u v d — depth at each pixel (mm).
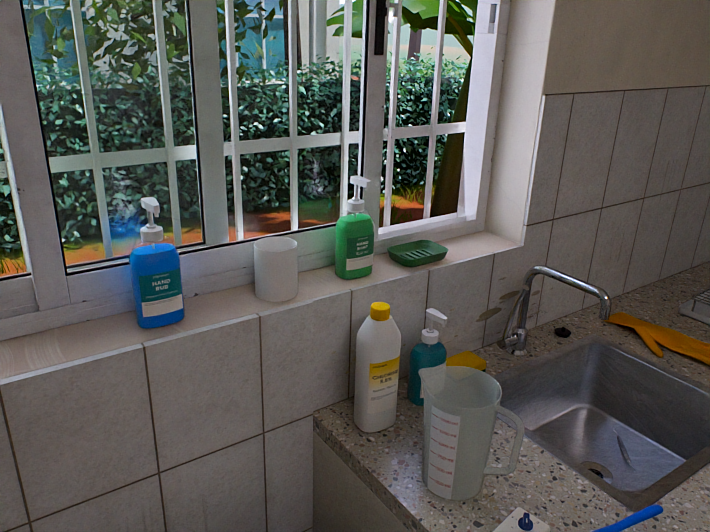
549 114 1303
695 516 956
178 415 997
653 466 1335
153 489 1017
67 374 863
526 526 877
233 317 1019
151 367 938
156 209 892
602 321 1595
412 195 6041
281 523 1229
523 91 1320
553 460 1071
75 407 887
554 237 1467
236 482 1121
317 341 1130
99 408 910
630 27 1380
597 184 1499
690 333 1545
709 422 1292
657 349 1438
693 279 1890
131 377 924
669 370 1366
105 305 1001
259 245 1101
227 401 1046
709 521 947
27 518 901
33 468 881
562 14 1234
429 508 955
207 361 995
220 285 1115
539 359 1396
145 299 948
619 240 1652
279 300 1079
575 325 1569
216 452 1069
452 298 1318
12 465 861
